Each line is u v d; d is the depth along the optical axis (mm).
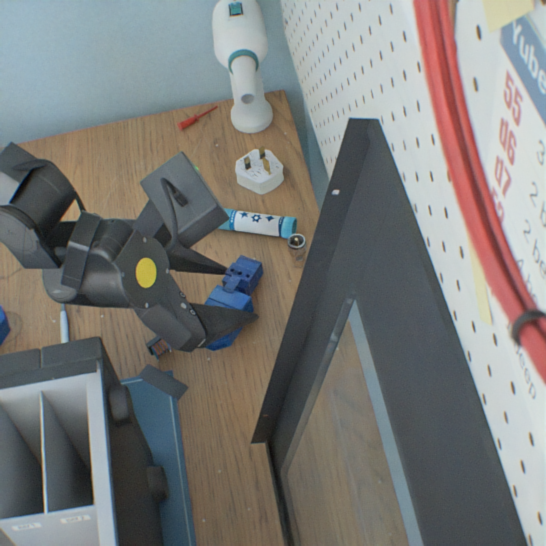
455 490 463
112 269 701
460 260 428
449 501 470
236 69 995
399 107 497
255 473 841
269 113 1127
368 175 586
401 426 537
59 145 1152
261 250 1009
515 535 390
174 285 842
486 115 338
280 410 817
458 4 340
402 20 442
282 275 984
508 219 332
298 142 1110
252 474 841
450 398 470
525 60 277
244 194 1064
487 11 301
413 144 481
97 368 698
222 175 1087
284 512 811
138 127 1157
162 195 762
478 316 413
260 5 1107
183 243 761
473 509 441
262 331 941
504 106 309
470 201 181
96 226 707
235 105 1116
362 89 605
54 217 712
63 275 719
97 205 1077
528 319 158
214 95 1207
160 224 760
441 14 186
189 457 858
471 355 441
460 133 186
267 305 961
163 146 1129
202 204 747
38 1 1043
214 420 881
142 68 1151
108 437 652
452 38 187
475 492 440
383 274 564
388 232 554
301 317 713
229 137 1127
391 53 487
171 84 1180
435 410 488
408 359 526
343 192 613
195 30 1120
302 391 747
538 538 369
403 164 519
